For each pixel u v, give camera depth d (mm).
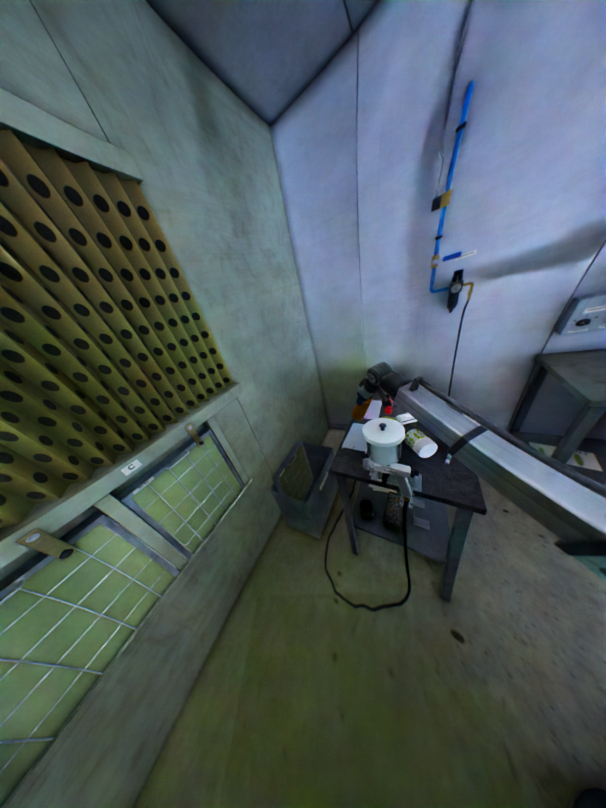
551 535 1279
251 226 1220
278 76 1121
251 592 1334
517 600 1103
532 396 1416
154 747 1004
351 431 1090
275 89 1166
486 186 1104
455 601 1122
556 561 1195
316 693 1006
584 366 1145
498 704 928
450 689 956
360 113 1163
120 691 858
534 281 1193
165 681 994
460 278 1222
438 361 1584
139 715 929
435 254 1219
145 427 824
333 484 1669
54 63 661
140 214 782
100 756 850
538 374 1343
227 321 1104
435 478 781
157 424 820
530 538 1277
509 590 1129
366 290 1535
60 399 637
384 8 1044
